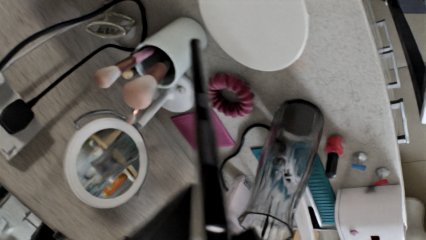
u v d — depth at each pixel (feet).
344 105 1.294
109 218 1.532
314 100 1.347
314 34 1.123
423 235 4.029
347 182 1.638
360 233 1.540
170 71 1.315
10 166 1.140
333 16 1.036
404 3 2.341
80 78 1.518
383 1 2.999
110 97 1.671
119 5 1.398
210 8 0.942
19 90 1.222
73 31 1.505
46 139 1.312
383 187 1.518
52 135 1.342
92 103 1.564
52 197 1.287
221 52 1.372
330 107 1.336
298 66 1.258
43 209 1.236
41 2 1.346
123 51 1.625
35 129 1.171
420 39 3.083
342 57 1.139
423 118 1.298
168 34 1.151
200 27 1.288
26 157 1.212
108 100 1.656
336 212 1.593
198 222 2.116
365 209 1.491
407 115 3.877
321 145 1.524
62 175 1.353
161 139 1.958
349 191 1.638
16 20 1.226
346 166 1.553
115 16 1.461
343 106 1.301
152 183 1.833
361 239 1.578
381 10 3.083
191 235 0.222
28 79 1.266
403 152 4.349
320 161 1.598
